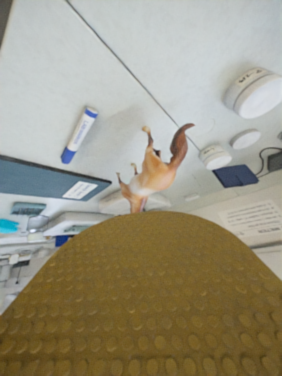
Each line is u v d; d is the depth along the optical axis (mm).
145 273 54
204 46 141
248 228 554
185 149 172
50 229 565
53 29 113
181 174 405
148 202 452
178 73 160
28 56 125
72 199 404
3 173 247
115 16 113
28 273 1886
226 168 402
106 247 71
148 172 183
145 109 194
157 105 192
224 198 610
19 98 154
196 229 75
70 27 114
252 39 143
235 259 55
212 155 287
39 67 133
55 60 131
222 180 377
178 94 182
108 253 67
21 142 208
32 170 254
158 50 138
